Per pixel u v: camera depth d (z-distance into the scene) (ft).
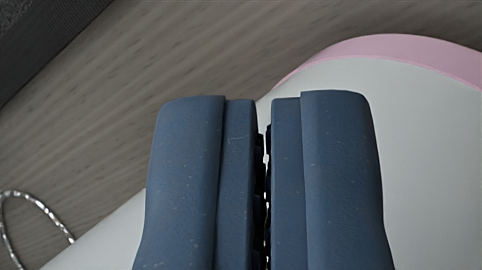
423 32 0.671
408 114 0.560
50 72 1.105
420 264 0.484
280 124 0.336
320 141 0.322
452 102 0.566
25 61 1.095
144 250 0.288
